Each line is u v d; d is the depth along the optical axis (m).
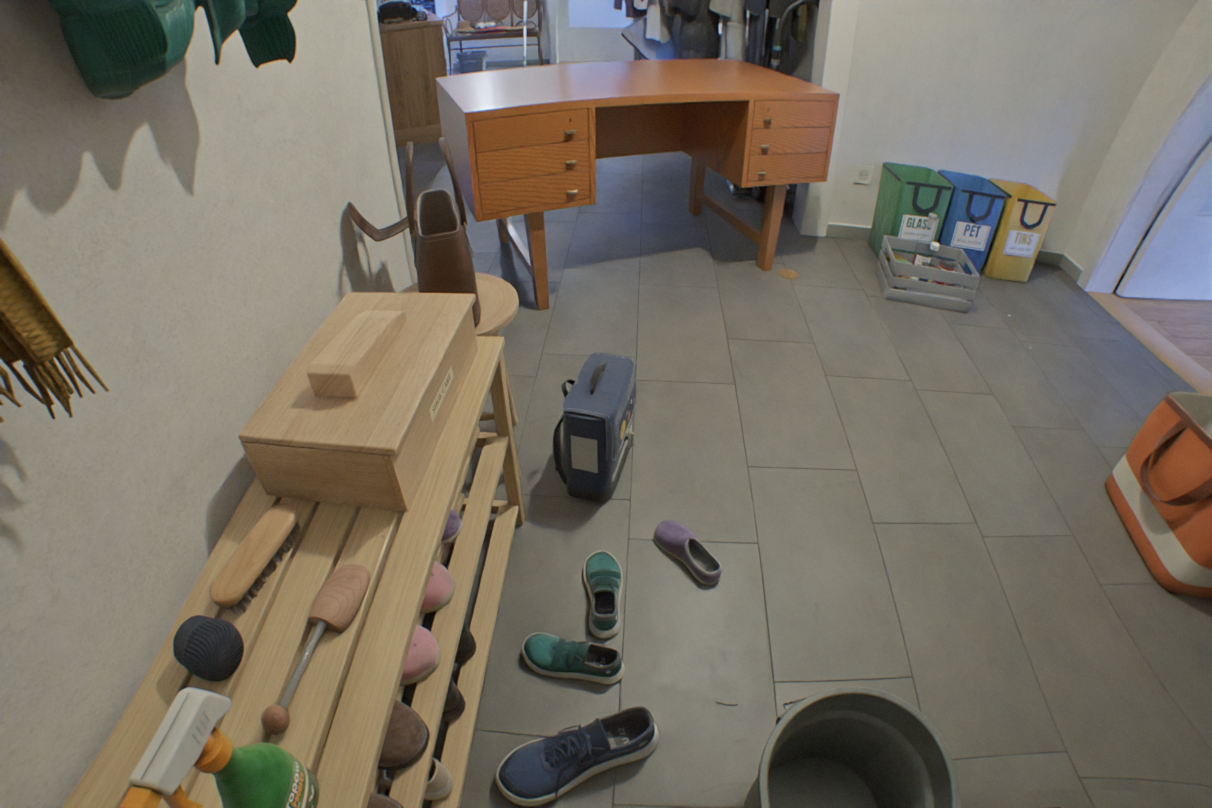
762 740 1.026
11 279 0.393
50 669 0.498
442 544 1.033
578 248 2.549
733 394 1.795
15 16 0.448
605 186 3.143
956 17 1.982
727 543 1.382
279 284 0.924
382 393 0.809
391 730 0.727
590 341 2.009
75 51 0.470
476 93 1.828
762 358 1.935
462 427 0.934
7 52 0.442
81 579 0.536
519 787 0.924
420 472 0.842
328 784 0.525
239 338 0.826
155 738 0.346
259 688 0.599
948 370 1.894
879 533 1.388
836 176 2.499
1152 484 1.266
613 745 1.001
